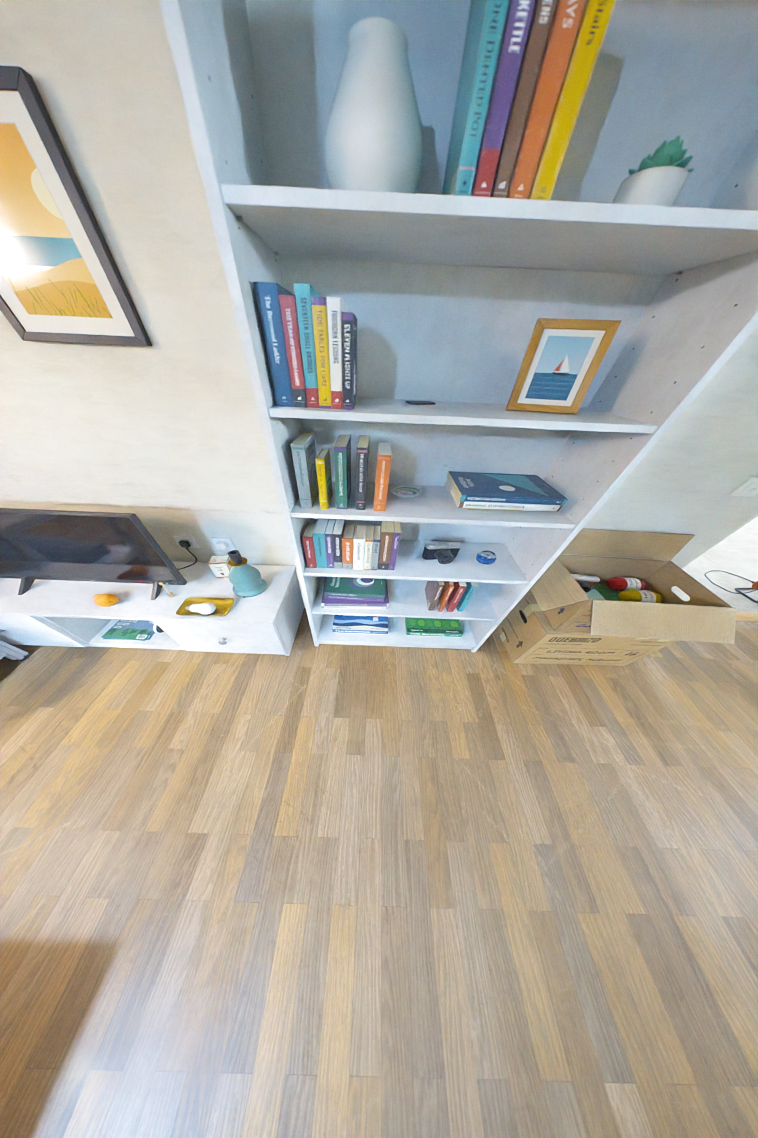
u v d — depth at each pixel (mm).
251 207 381
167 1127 553
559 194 509
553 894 813
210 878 814
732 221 374
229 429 885
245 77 404
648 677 1393
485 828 922
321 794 978
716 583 2027
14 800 935
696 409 806
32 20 419
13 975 678
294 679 1316
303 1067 604
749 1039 648
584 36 303
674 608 990
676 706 1279
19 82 445
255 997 667
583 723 1203
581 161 482
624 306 621
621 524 1143
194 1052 613
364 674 1350
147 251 596
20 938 721
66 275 617
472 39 342
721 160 478
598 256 498
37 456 974
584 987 694
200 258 602
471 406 711
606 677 1385
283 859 850
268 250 522
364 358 707
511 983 695
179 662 1365
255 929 745
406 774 1033
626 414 656
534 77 319
